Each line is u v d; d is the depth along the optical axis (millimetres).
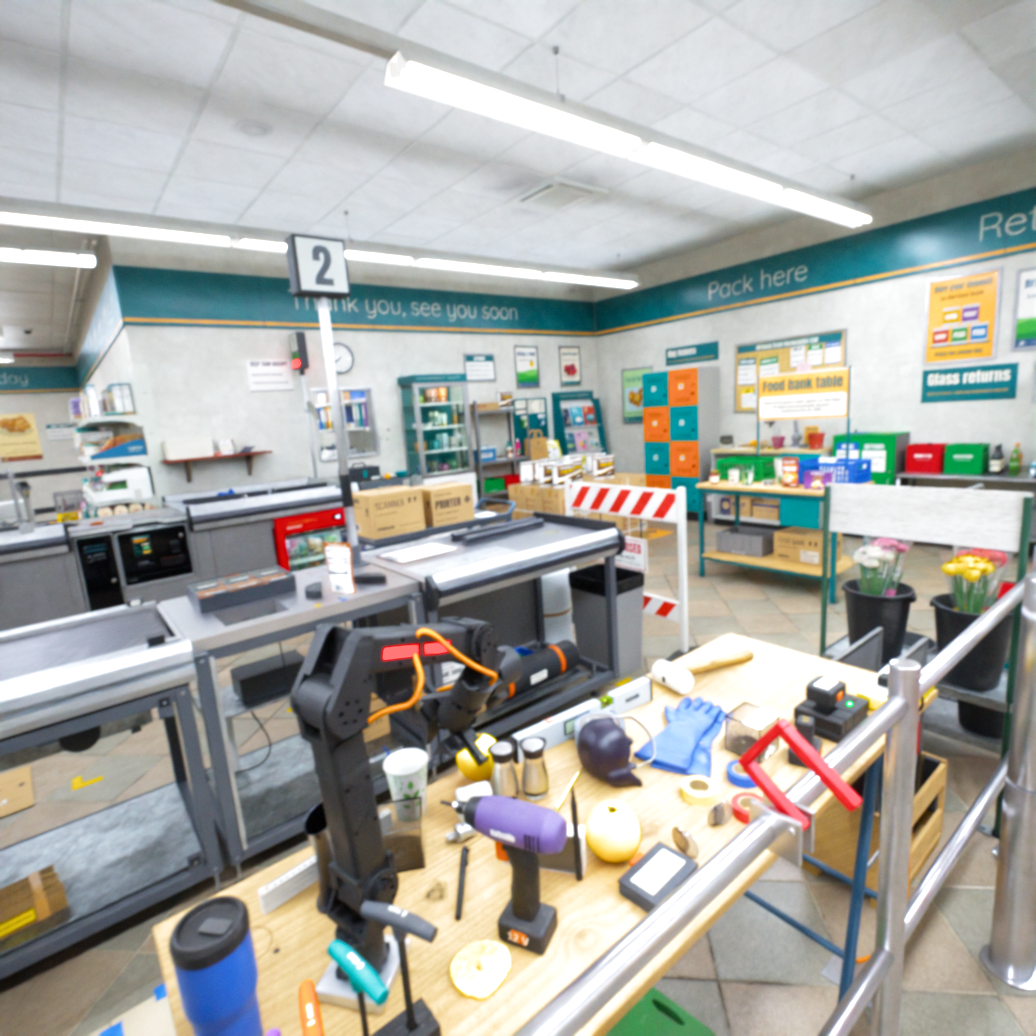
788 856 728
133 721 2096
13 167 3703
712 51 3001
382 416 6556
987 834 1939
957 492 1869
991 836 1933
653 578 5003
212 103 3146
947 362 5259
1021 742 1370
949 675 2006
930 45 3087
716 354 7027
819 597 4256
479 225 5516
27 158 3601
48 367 10965
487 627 890
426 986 759
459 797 1046
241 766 2391
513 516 5937
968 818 1422
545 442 7754
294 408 5954
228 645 1868
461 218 5285
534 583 3409
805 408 4611
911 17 2839
